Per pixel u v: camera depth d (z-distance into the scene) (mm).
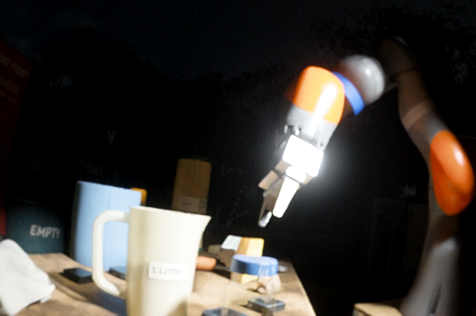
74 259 573
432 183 593
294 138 472
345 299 3311
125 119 5601
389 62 681
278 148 508
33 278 264
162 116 5406
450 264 480
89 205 586
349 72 614
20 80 1297
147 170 6948
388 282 3572
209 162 1189
